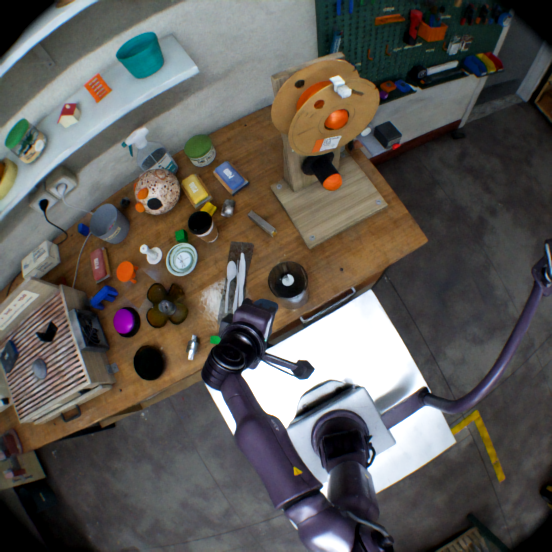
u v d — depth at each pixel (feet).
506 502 4.238
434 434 2.615
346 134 1.966
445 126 5.902
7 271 3.185
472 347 5.200
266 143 3.189
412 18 2.557
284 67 2.959
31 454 5.190
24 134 1.555
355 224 2.874
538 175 5.770
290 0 2.111
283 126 1.928
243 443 1.064
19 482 4.219
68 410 2.690
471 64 3.629
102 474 5.348
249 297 2.839
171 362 2.783
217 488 5.121
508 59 4.646
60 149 1.785
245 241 2.961
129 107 1.804
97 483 5.302
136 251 3.076
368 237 2.843
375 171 2.985
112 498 5.194
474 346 5.198
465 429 4.856
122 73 1.898
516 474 4.381
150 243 3.076
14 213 2.579
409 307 5.522
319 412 2.279
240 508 4.981
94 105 1.845
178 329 2.845
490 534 3.279
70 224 3.361
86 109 1.850
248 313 1.589
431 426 2.639
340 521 0.820
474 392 1.449
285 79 1.612
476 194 5.845
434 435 2.613
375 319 2.944
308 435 2.240
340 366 2.884
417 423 2.667
